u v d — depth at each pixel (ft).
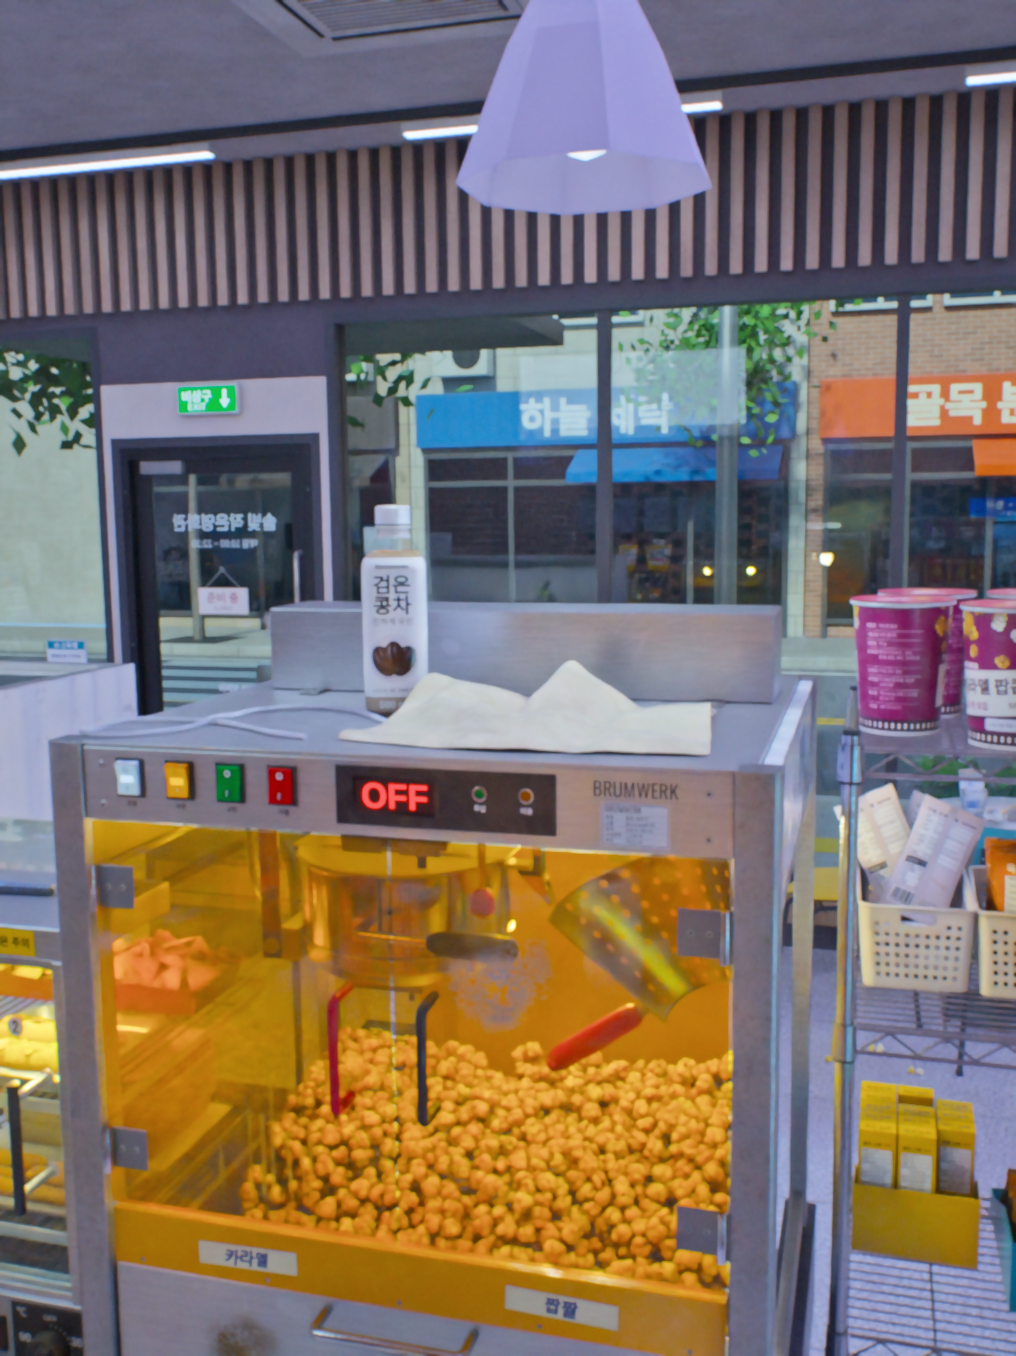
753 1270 3.460
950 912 4.880
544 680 4.588
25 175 18.819
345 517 18.674
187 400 18.759
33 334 19.452
